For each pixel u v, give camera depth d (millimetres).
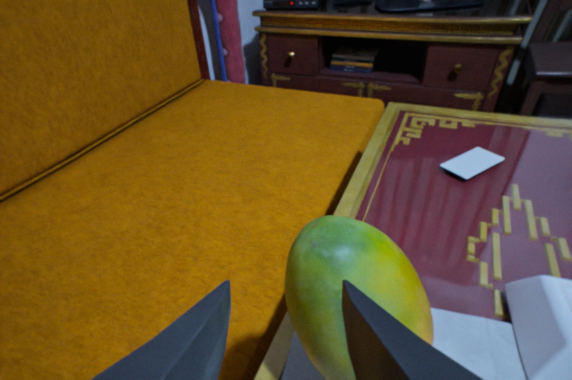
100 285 645
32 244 738
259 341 560
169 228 758
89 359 536
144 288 635
